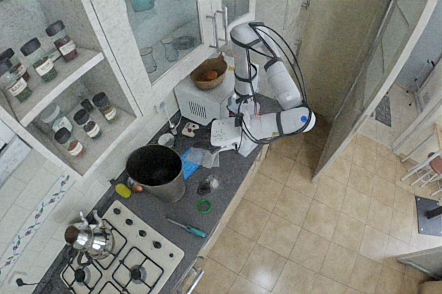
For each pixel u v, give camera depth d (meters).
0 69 0.241
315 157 2.098
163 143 1.138
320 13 1.461
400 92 2.691
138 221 0.946
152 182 0.980
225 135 0.578
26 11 0.341
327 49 1.694
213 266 1.554
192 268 0.899
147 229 0.921
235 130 0.573
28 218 0.597
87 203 0.904
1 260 0.484
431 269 1.081
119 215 0.966
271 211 1.803
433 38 1.809
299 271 1.459
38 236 0.660
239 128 0.571
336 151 1.408
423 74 2.313
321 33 1.606
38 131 0.458
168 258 0.837
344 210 1.722
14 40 0.352
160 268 0.797
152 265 0.818
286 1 0.882
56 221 0.744
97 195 0.954
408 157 1.818
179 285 0.833
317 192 1.865
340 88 1.927
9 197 0.501
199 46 0.691
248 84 0.704
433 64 1.882
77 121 0.455
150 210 0.986
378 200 1.723
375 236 1.519
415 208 1.586
